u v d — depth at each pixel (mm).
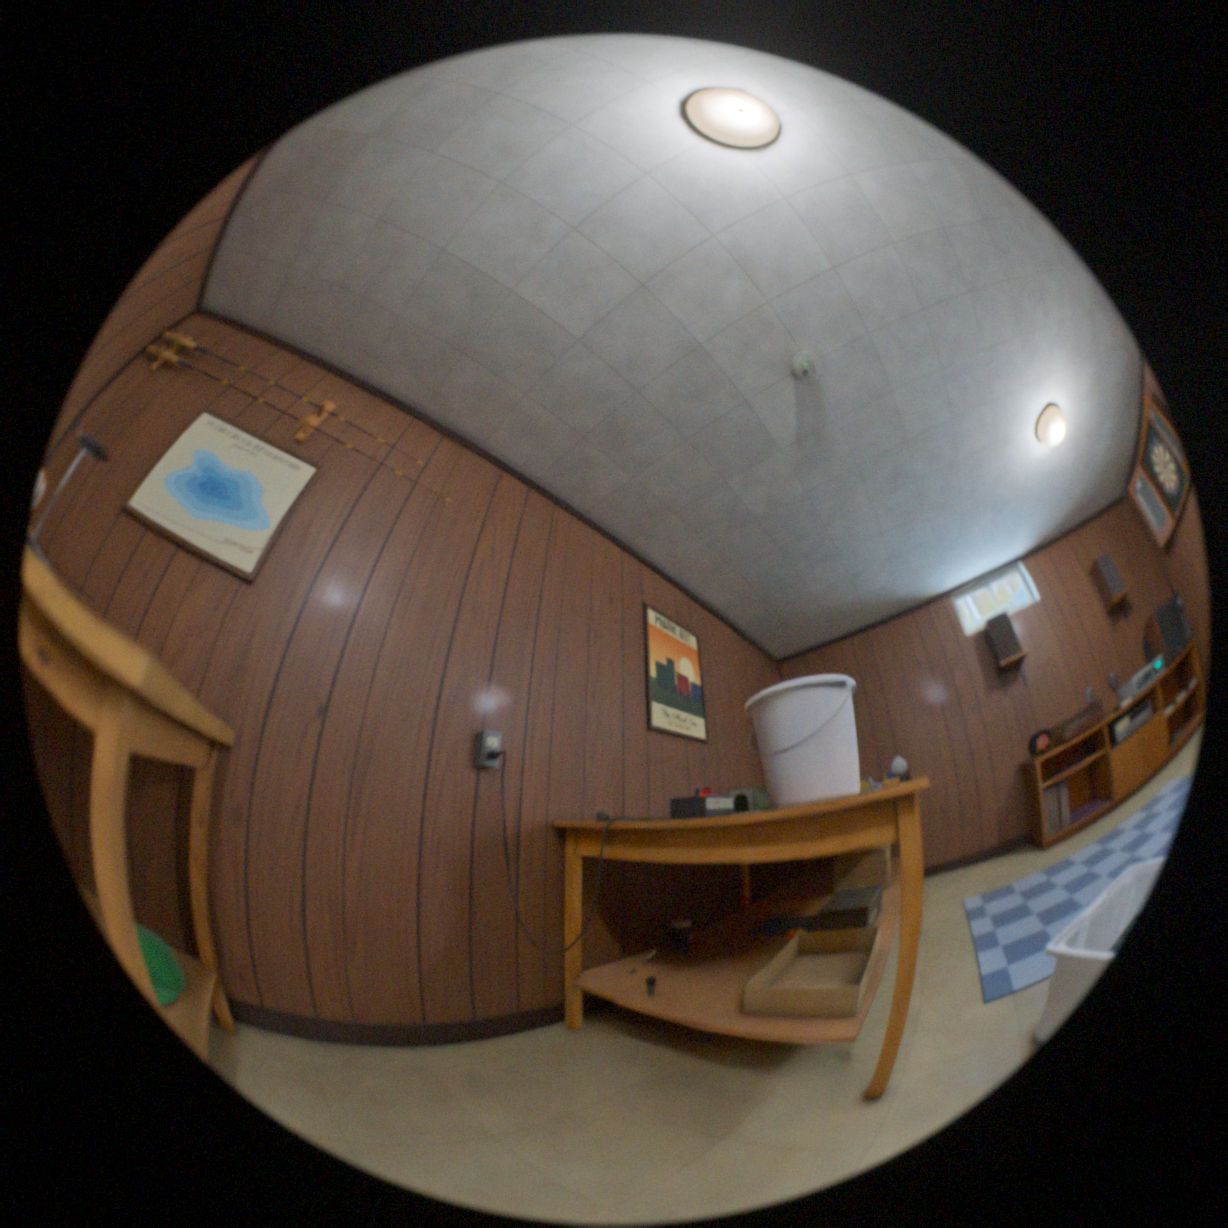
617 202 571
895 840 462
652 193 536
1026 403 749
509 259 734
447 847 812
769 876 1932
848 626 2729
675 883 1348
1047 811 893
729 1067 421
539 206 569
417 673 946
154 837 221
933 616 2274
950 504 1485
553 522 1618
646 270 794
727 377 1137
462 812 888
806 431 1302
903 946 336
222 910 290
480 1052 472
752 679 2667
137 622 329
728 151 347
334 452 905
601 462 1519
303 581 757
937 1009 304
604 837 948
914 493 1482
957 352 748
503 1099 286
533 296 868
